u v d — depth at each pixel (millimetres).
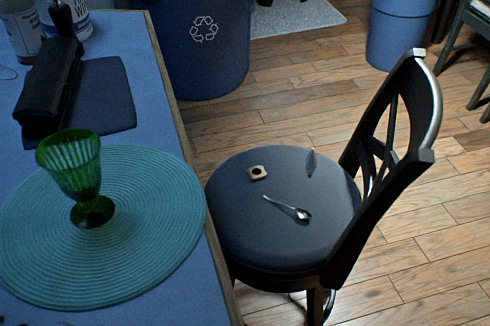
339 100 2552
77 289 665
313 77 2723
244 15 2378
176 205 782
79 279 677
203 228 751
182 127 945
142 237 734
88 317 638
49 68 973
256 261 1031
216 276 685
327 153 2232
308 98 2567
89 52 1168
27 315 641
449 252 1805
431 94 885
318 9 3377
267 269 1038
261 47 2986
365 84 2666
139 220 761
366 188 1070
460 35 3088
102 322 633
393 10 2463
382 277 1724
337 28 3171
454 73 2746
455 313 1616
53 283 672
